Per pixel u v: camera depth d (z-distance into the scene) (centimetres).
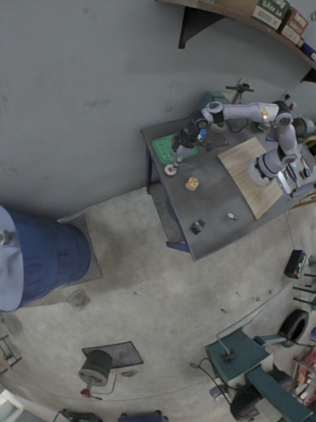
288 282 133.7
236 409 33.9
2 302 40.5
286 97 52.1
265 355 67.1
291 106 49.1
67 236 97.9
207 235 55.4
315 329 110.2
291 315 121.1
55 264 71.5
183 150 43.5
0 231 44.6
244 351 86.5
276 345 115.7
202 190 58.6
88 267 126.6
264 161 51.3
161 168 59.5
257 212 57.3
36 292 54.5
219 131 55.1
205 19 13.4
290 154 37.0
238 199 58.9
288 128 27.7
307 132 55.4
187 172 59.7
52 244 73.4
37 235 62.8
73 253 97.1
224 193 59.0
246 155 62.5
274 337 89.5
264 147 66.0
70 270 91.1
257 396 32.6
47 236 72.1
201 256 53.9
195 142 41.0
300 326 116.6
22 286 42.9
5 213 49.1
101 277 127.1
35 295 54.5
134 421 65.5
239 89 33.9
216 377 97.9
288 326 110.8
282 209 59.6
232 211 57.7
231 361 82.1
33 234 59.7
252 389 43.8
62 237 89.6
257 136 67.2
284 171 64.2
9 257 45.7
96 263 129.4
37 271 54.9
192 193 58.2
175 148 44.6
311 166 67.7
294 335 114.4
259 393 35.8
